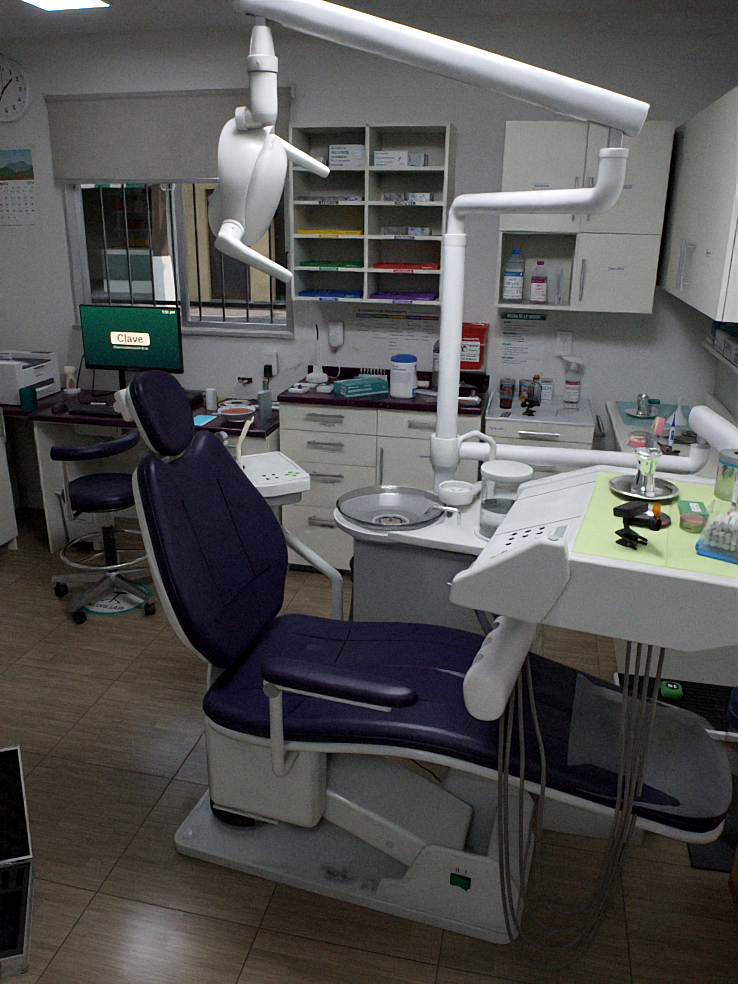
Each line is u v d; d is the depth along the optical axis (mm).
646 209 3077
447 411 2173
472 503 2205
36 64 3727
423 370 3801
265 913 1932
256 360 3978
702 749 1718
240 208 1446
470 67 1322
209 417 3656
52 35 3592
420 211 3552
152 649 3113
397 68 3381
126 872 2046
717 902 1969
